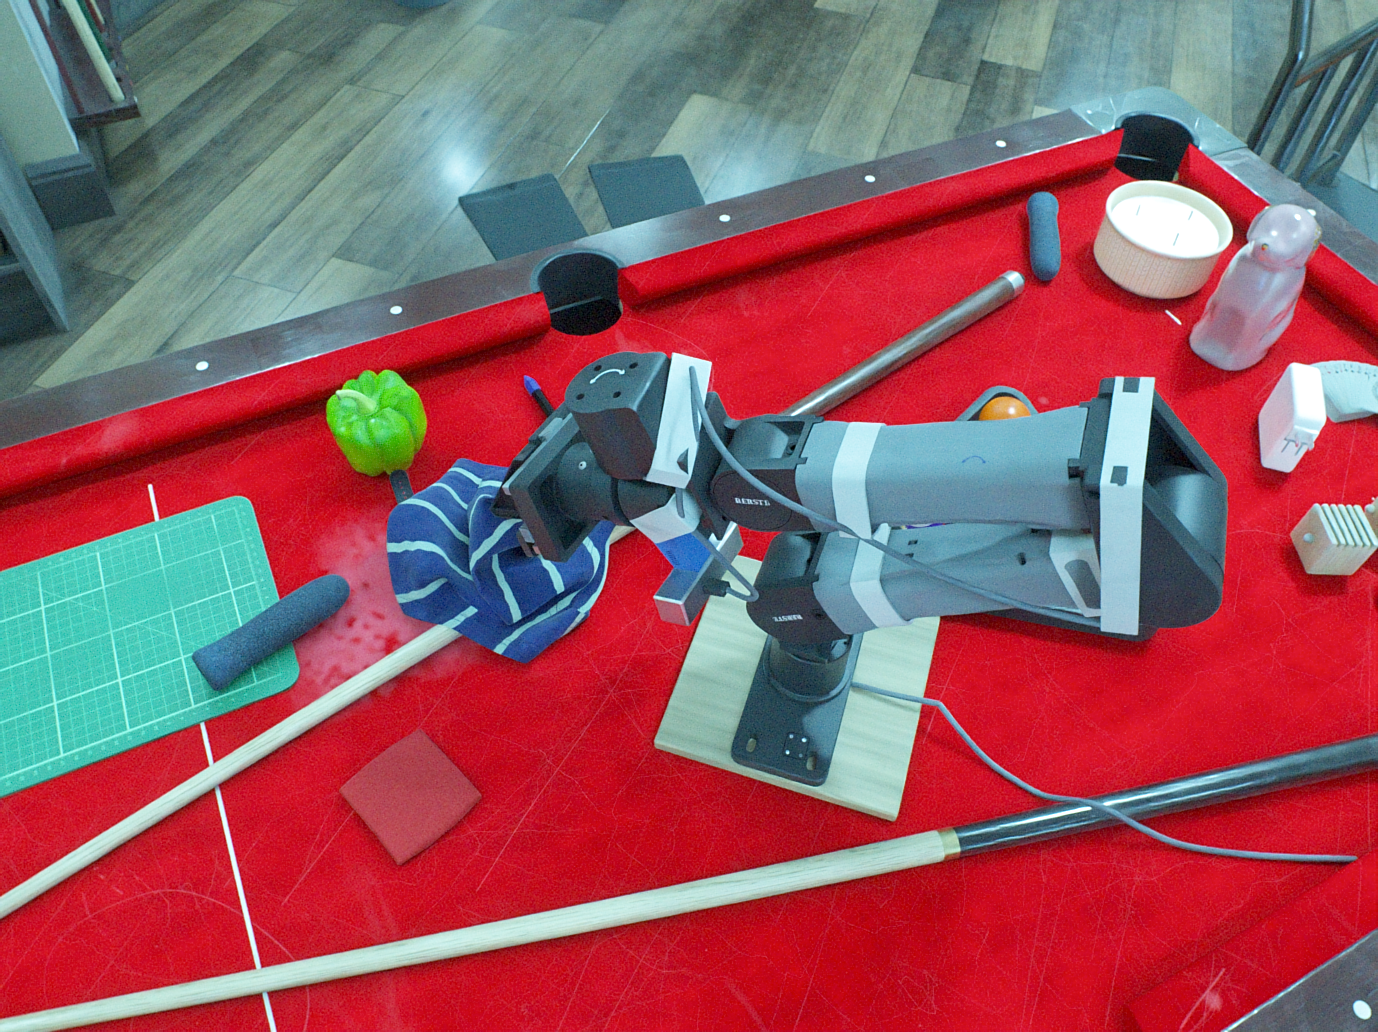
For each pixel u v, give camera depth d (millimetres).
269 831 781
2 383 2102
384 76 2870
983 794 820
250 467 999
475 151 2658
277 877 760
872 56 3027
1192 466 627
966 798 818
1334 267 1193
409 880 763
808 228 1197
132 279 2312
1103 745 850
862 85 2924
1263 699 881
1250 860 793
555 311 1179
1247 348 1115
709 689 856
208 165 2587
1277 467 1035
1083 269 1232
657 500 720
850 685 852
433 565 874
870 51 3045
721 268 1153
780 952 741
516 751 829
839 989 727
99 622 883
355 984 717
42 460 946
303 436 1026
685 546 769
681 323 1147
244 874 760
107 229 2419
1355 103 2982
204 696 844
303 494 981
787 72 2953
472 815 795
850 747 828
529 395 1071
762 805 809
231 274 2332
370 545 948
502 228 2456
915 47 3071
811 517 650
